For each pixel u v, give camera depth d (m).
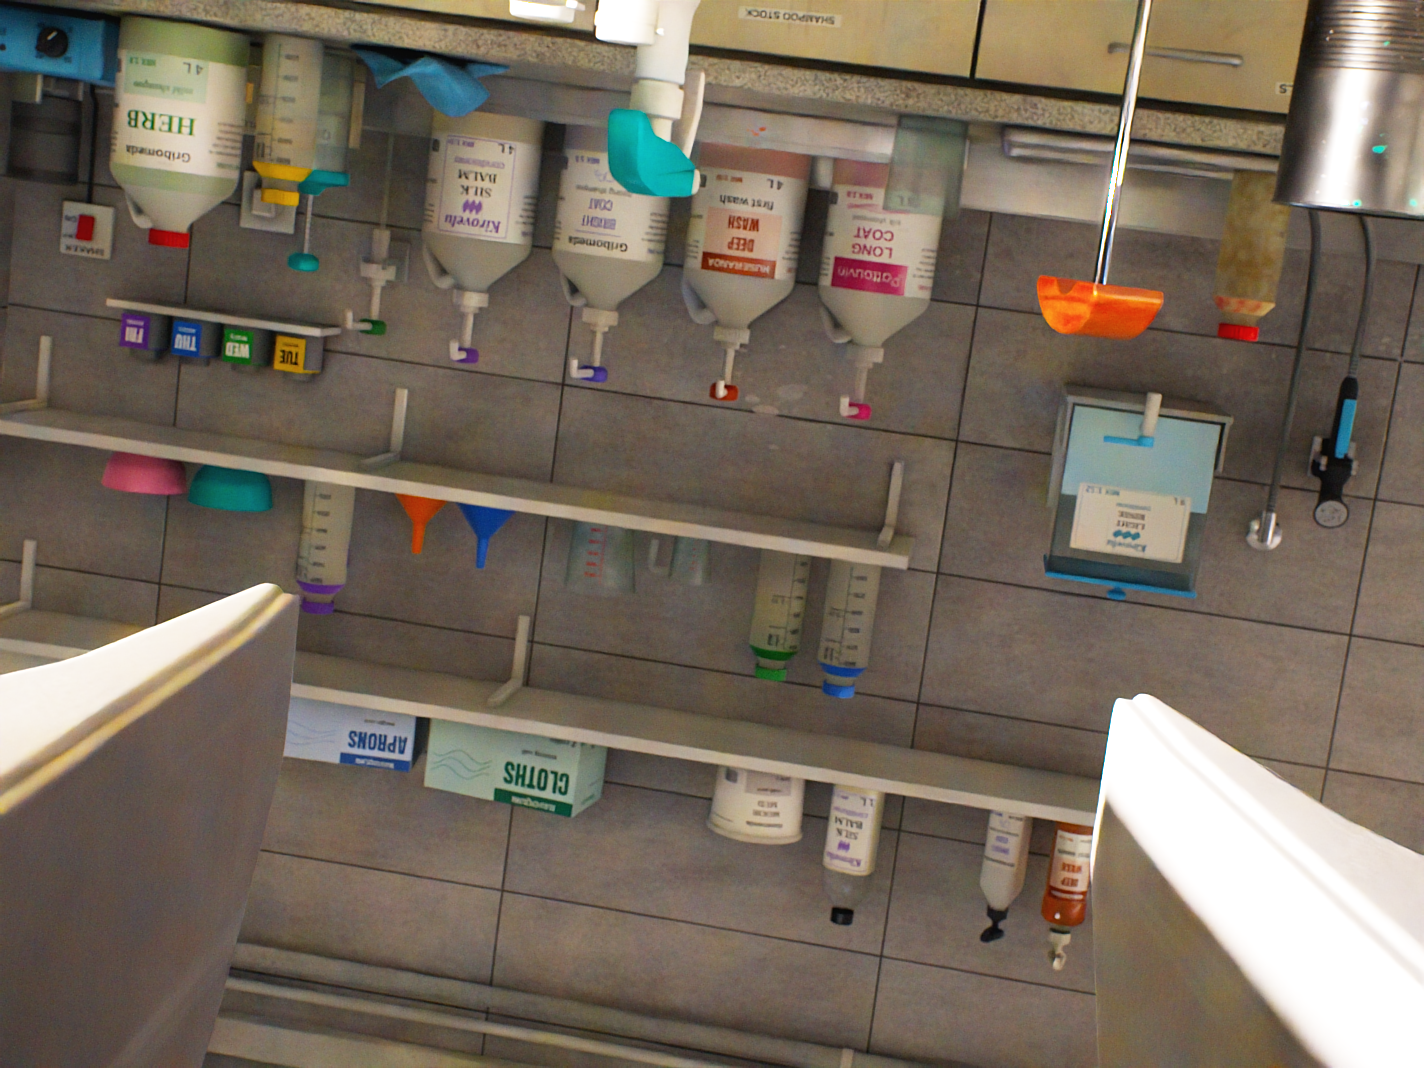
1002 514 3.159
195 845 0.119
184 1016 0.123
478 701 3.158
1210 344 3.085
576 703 3.225
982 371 3.135
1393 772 3.132
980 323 3.126
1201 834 0.119
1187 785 0.123
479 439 3.254
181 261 3.281
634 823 3.303
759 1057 3.325
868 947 3.277
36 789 0.092
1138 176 3.046
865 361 3.016
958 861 3.239
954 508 3.168
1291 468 3.093
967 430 3.150
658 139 1.247
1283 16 2.441
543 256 3.202
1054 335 3.114
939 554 3.180
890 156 2.900
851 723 3.234
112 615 3.375
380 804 3.356
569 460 3.239
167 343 3.243
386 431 3.273
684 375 3.197
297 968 3.359
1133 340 3.099
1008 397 3.135
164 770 0.111
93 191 3.285
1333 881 0.103
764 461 3.198
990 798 3.006
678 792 3.286
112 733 0.102
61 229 3.289
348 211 3.234
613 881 3.320
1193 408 2.930
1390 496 3.079
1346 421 2.992
